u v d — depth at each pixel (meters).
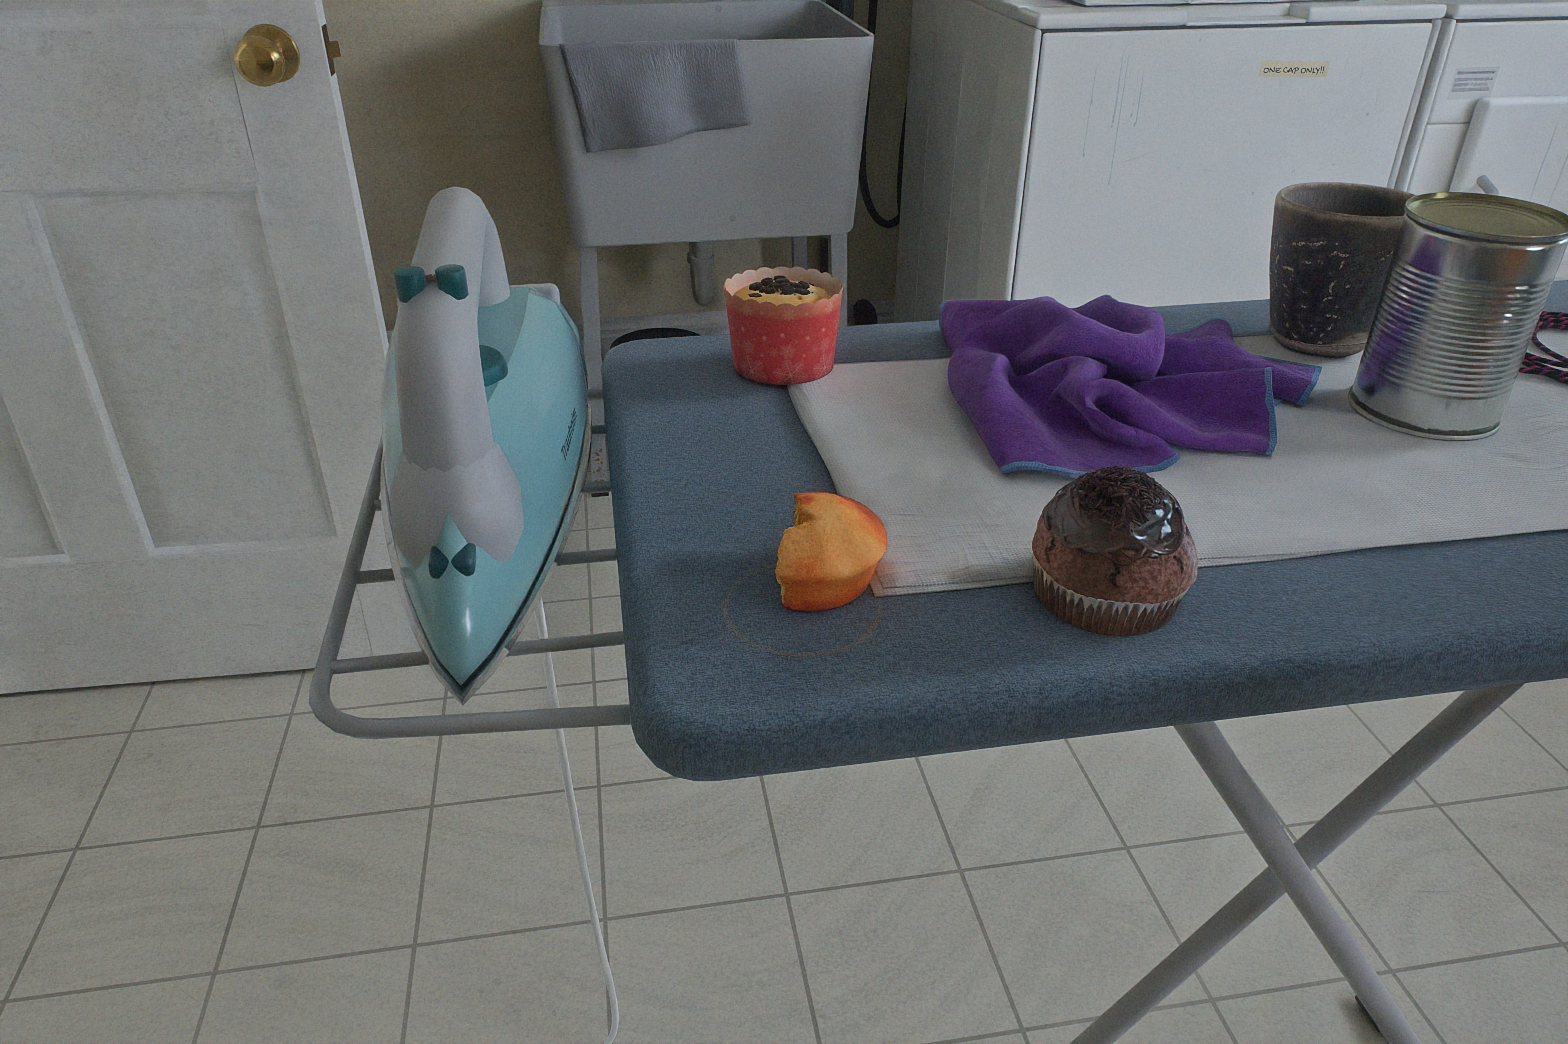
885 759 0.429
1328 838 0.847
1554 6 1.791
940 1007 1.287
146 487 1.595
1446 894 1.424
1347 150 1.875
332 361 1.525
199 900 1.415
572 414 0.586
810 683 0.427
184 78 1.322
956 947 1.356
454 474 0.448
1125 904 1.410
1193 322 0.739
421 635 0.471
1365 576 0.488
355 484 1.626
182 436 1.557
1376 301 0.655
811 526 0.458
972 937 1.368
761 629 0.456
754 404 0.633
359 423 1.578
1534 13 1.791
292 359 1.527
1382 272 0.643
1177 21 1.713
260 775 1.601
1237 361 0.633
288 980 1.317
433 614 0.448
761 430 0.606
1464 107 1.859
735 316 0.640
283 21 1.304
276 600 1.711
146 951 1.351
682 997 1.298
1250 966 1.334
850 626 0.457
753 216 2.004
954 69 2.065
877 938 1.367
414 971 1.327
